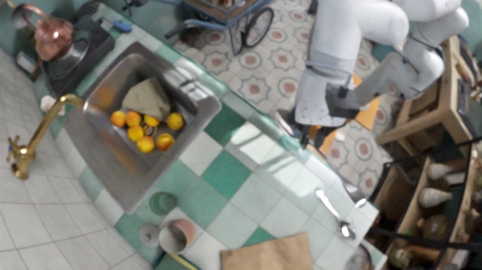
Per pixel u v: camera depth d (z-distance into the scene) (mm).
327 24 236
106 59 584
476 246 286
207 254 457
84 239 311
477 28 700
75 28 549
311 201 504
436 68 389
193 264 440
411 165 1439
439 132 1057
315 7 1631
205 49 1597
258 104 1493
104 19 638
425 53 394
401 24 202
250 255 446
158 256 425
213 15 1146
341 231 480
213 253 459
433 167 858
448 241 450
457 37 904
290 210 497
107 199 473
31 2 379
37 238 188
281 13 1759
